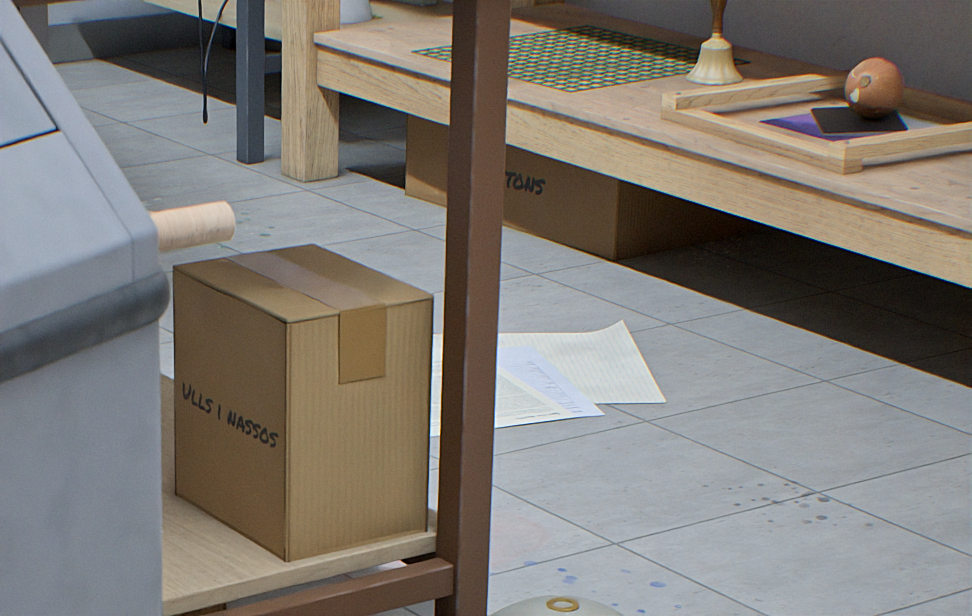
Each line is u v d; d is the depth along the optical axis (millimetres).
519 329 3658
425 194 4309
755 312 3732
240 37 4476
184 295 2397
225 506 2409
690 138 3633
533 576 2830
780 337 3623
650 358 3536
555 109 3854
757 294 3815
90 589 1628
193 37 5498
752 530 2954
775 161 3509
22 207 1533
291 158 4442
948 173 3447
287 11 4360
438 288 3845
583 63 4103
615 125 3750
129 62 5353
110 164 1602
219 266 2400
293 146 4429
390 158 4588
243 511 2383
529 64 4098
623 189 3941
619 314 3724
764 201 3538
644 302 3778
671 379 3453
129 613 1669
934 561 2868
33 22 3473
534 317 3711
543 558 2877
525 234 4122
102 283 1569
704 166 3623
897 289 3839
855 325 3674
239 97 4518
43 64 1605
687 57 4141
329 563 2342
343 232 4134
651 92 3909
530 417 3306
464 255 2269
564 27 4378
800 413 3326
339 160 4575
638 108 3808
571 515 2997
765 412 3330
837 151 3441
